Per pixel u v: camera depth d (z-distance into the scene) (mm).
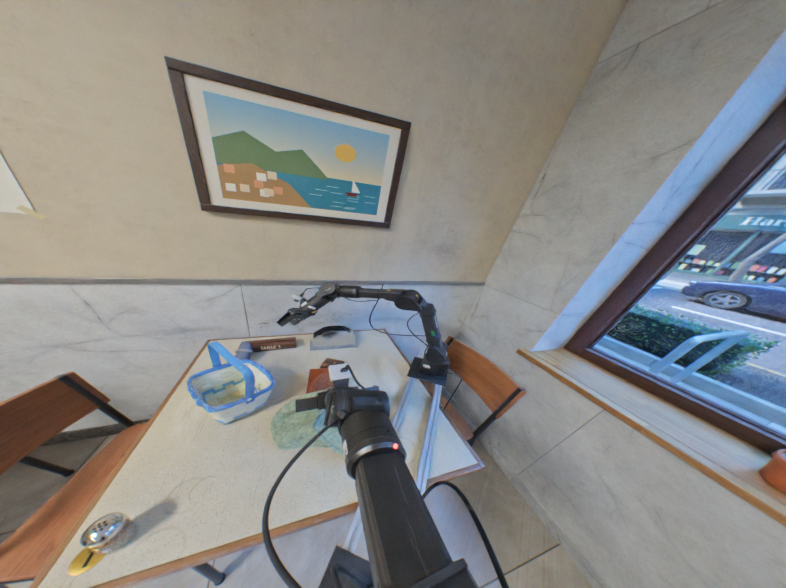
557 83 712
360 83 583
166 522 371
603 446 703
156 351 860
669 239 698
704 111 521
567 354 930
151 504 391
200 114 525
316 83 560
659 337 2212
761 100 514
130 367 868
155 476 431
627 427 651
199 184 592
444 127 695
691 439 570
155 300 751
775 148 542
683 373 1816
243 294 826
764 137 554
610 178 680
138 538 351
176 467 449
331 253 829
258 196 650
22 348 723
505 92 686
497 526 852
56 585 302
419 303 667
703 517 529
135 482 419
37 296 654
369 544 148
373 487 177
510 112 722
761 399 1638
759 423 586
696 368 1762
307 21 499
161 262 692
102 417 969
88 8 418
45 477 857
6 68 430
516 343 983
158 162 563
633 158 632
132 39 451
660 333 2206
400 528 149
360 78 577
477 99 676
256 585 662
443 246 950
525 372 945
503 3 571
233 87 515
